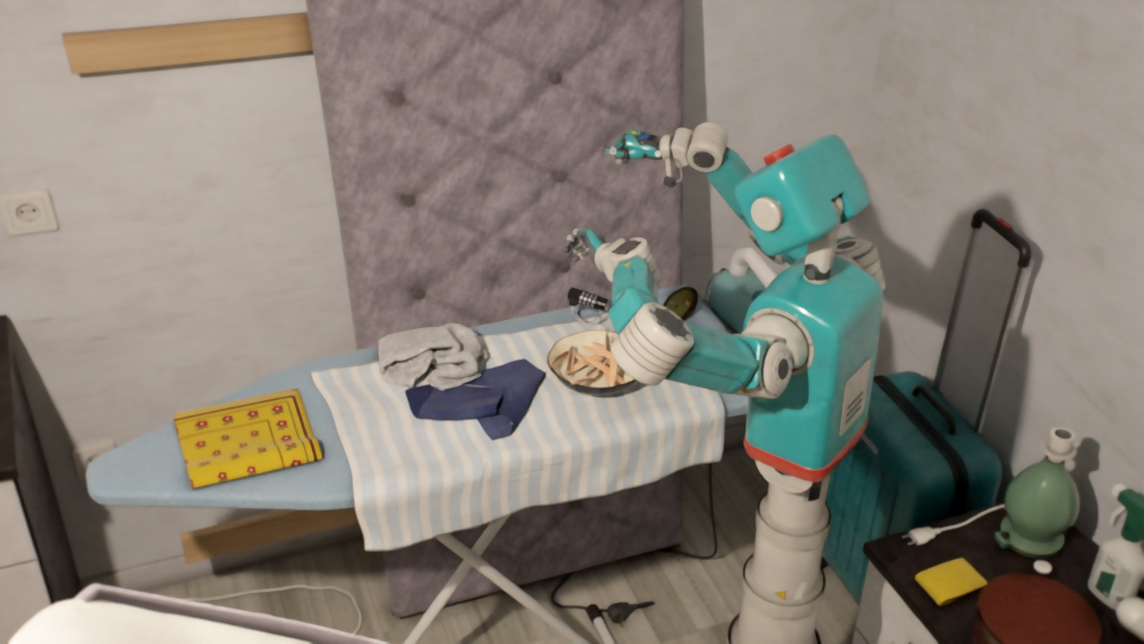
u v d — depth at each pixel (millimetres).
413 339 2300
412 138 2457
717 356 1672
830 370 1826
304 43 2391
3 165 2378
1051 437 2362
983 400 2681
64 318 2586
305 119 2524
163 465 2072
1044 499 2395
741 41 2780
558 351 2292
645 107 2609
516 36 2444
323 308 2781
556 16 2456
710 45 2758
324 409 2193
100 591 641
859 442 2788
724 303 2444
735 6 2727
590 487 2193
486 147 2523
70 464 2782
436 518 2097
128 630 625
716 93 2832
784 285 1845
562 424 2178
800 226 1740
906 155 2899
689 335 1635
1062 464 2385
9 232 2439
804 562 2108
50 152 2392
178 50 2321
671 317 1638
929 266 2897
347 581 3071
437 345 2259
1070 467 2587
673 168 2688
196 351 2731
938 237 2844
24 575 2325
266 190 2579
